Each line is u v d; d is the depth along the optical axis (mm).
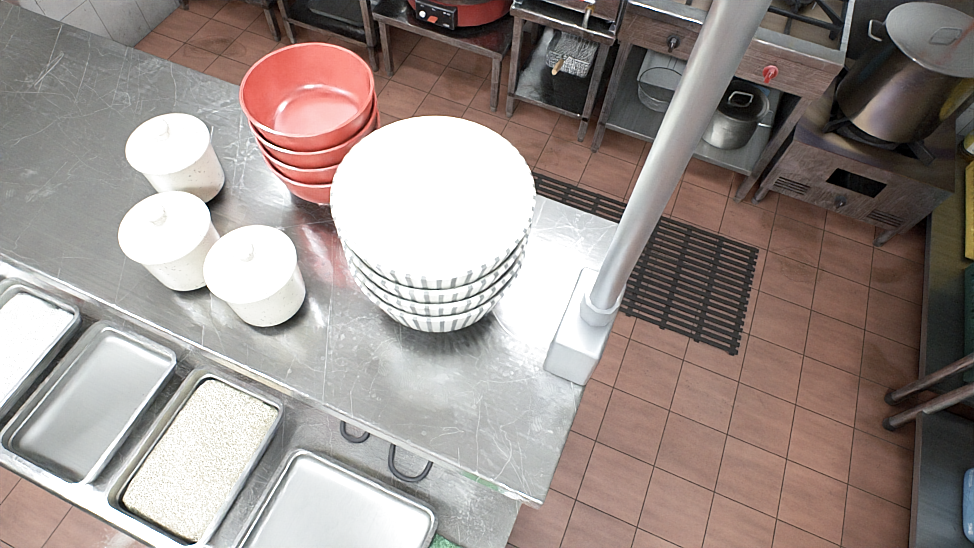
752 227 2352
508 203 484
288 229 598
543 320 558
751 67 1886
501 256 411
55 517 1722
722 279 2214
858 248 2321
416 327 497
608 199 2382
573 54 2601
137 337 1120
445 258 482
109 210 601
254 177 630
